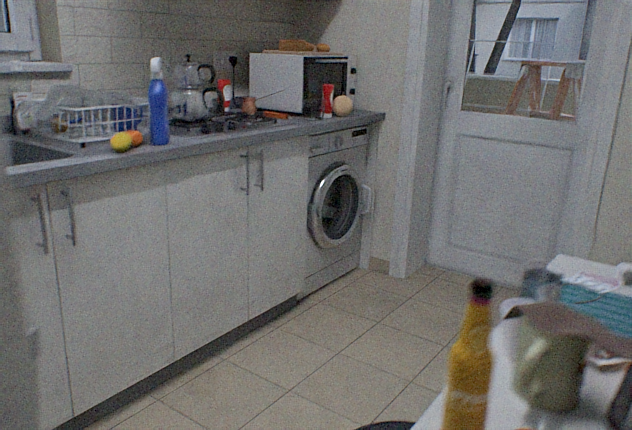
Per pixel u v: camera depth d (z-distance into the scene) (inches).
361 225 122.10
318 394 79.88
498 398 31.85
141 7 89.88
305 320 100.96
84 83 84.41
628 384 26.30
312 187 103.31
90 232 63.88
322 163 104.44
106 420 72.80
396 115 112.81
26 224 57.45
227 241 83.63
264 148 86.35
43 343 61.79
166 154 69.32
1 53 78.80
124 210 67.14
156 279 73.55
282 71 102.84
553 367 30.00
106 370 69.77
